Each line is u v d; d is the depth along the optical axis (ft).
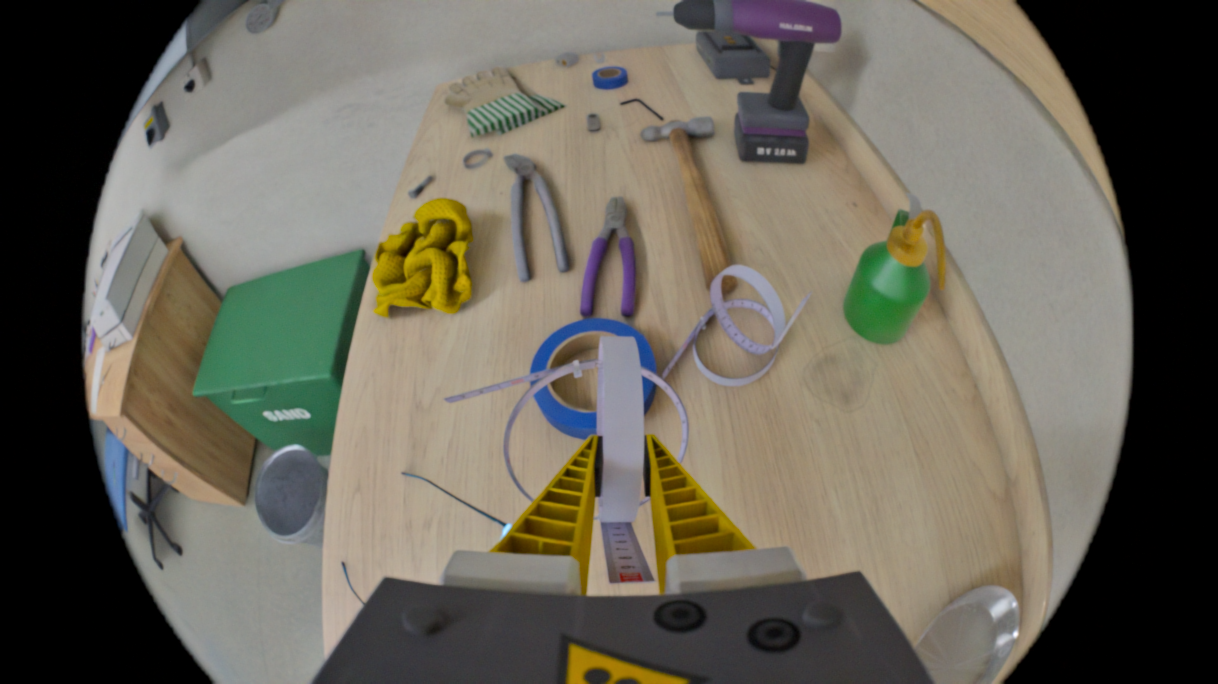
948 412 1.280
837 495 1.204
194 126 2.680
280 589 3.765
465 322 1.684
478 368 1.569
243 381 3.380
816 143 2.097
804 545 1.142
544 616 0.218
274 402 3.671
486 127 2.318
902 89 1.468
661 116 2.286
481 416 1.468
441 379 1.559
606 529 0.614
